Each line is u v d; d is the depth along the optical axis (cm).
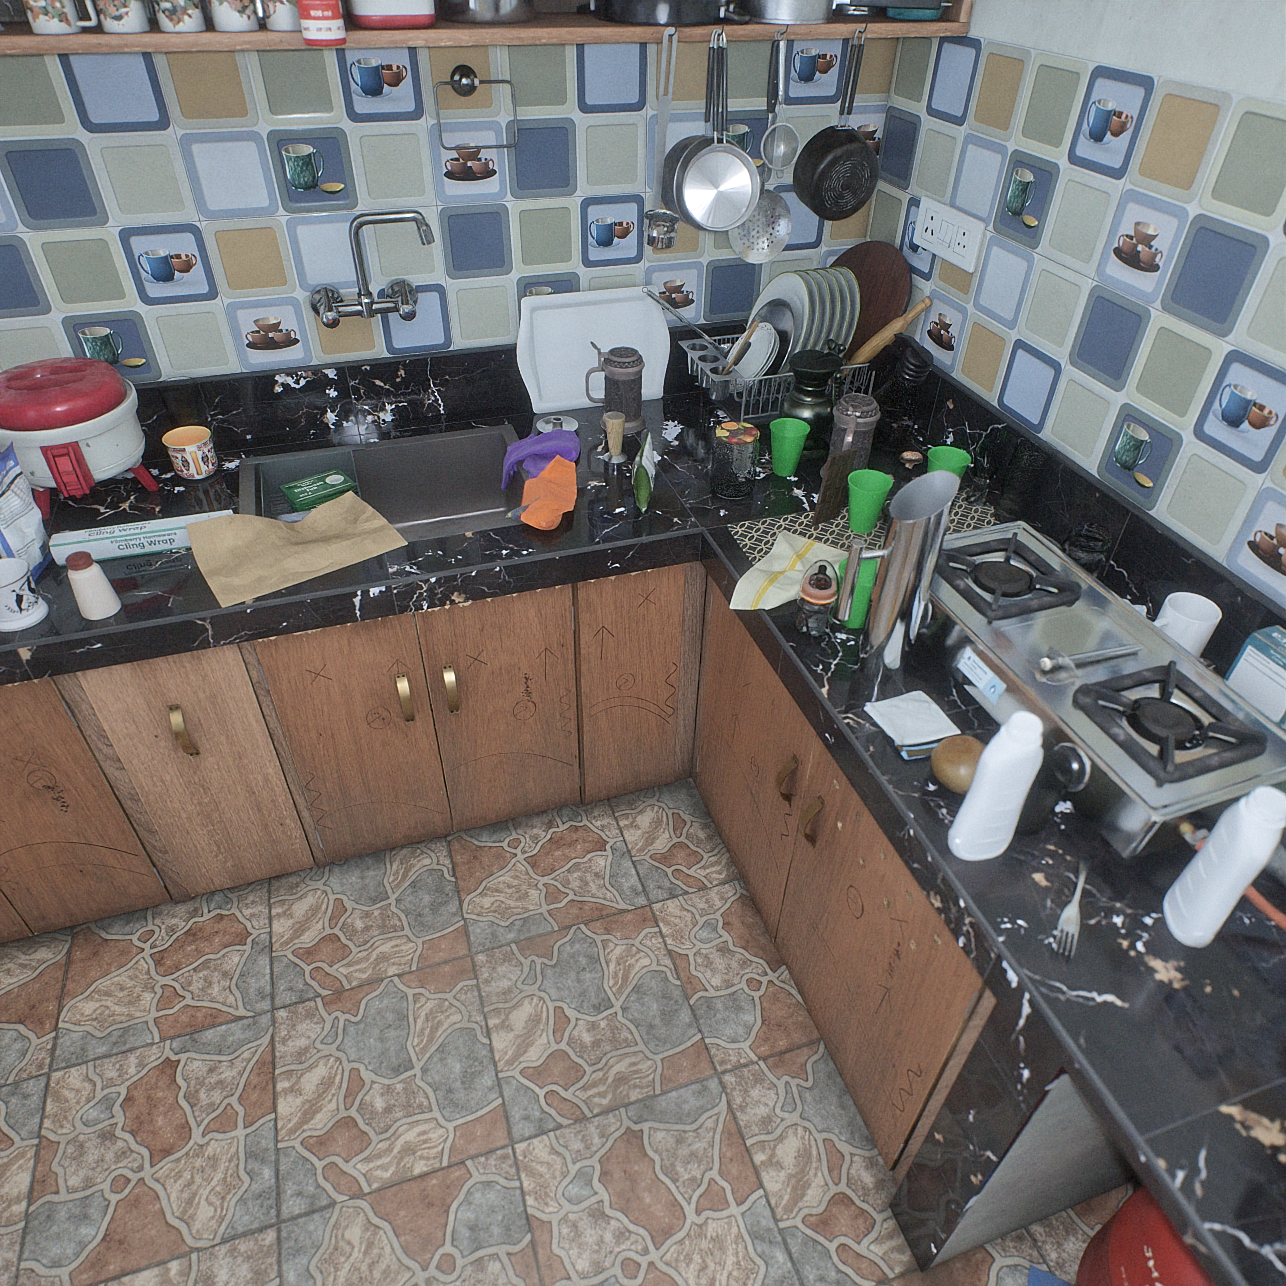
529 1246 150.2
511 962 189.9
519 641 183.4
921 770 129.5
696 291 217.0
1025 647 135.3
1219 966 106.5
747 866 199.1
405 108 174.9
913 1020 138.1
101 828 178.5
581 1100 168.5
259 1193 155.5
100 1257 147.8
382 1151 161.0
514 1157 160.9
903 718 136.4
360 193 181.2
